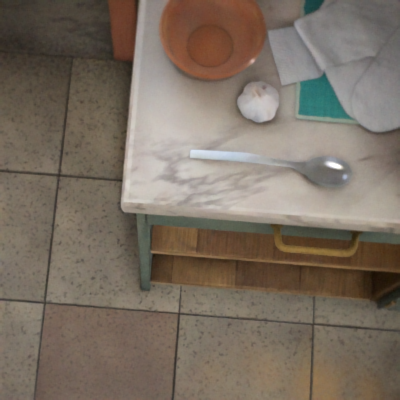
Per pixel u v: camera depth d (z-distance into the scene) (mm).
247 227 1092
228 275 1631
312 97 972
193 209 945
